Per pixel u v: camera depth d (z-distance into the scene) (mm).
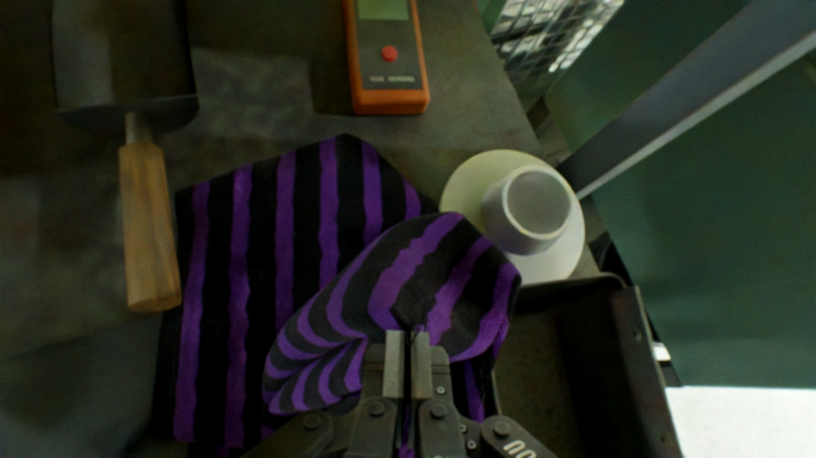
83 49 365
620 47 726
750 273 646
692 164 675
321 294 257
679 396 1316
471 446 148
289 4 429
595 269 418
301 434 143
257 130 393
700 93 285
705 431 1304
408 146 415
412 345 183
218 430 318
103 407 309
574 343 372
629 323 315
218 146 383
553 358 386
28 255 338
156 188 321
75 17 369
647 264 819
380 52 402
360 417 149
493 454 143
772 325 640
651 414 304
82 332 332
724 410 1330
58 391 308
